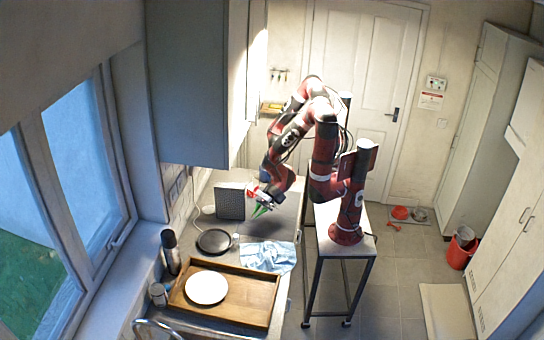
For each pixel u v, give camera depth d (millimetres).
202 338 1397
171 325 1406
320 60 2924
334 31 2767
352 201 1875
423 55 2742
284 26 2797
